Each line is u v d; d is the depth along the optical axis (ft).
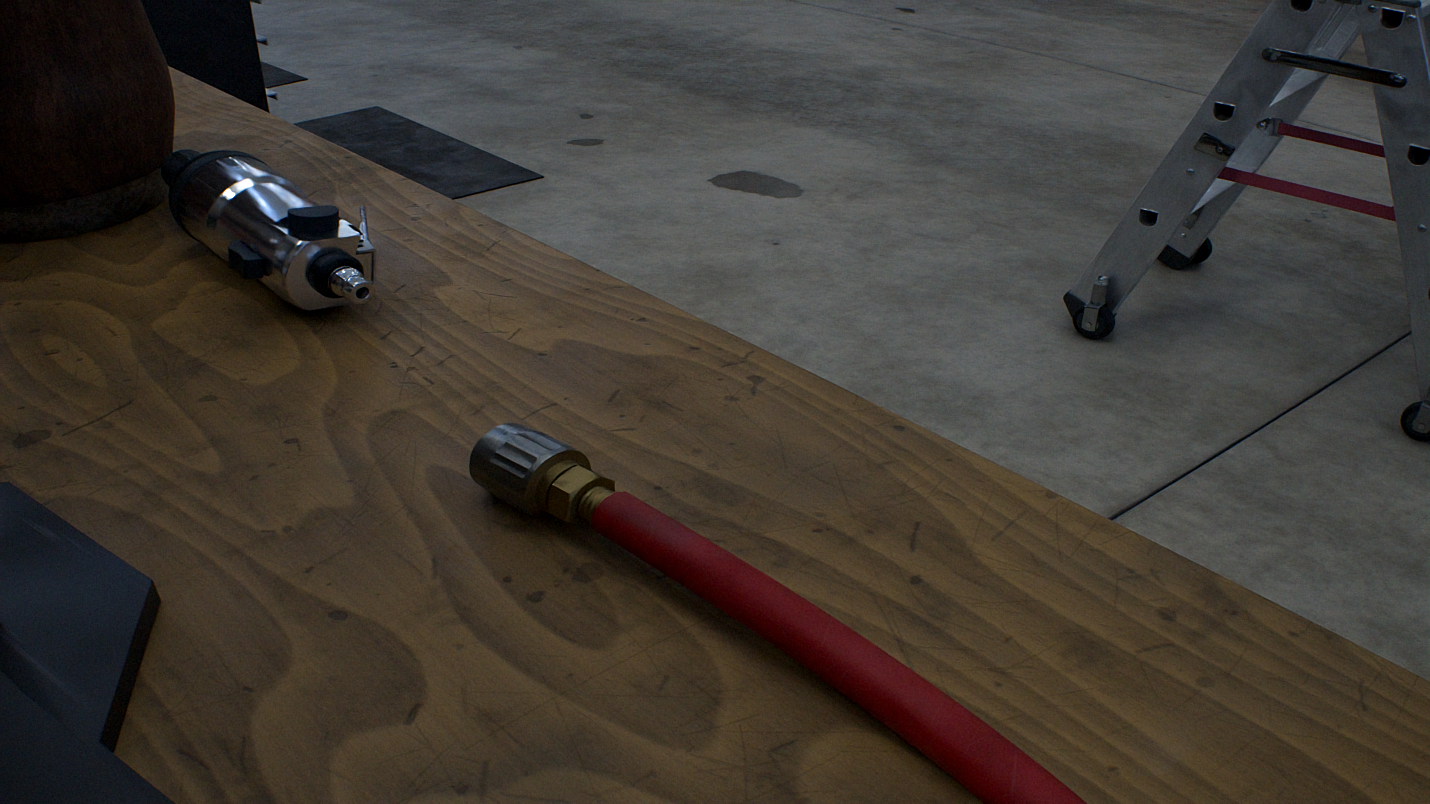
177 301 1.661
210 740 0.932
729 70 12.847
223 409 1.395
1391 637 4.848
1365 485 5.859
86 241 1.874
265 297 1.666
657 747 0.932
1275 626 1.039
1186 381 6.816
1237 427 6.369
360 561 1.142
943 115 11.364
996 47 13.867
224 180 1.678
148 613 1.045
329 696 0.980
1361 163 10.358
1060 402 6.620
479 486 1.252
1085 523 1.184
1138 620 1.054
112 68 1.792
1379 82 5.576
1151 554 1.137
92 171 1.833
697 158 10.247
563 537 1.175
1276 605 1.065
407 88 12.461
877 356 7.101
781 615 0.998
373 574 1.124
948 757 0.875
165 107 1.922
